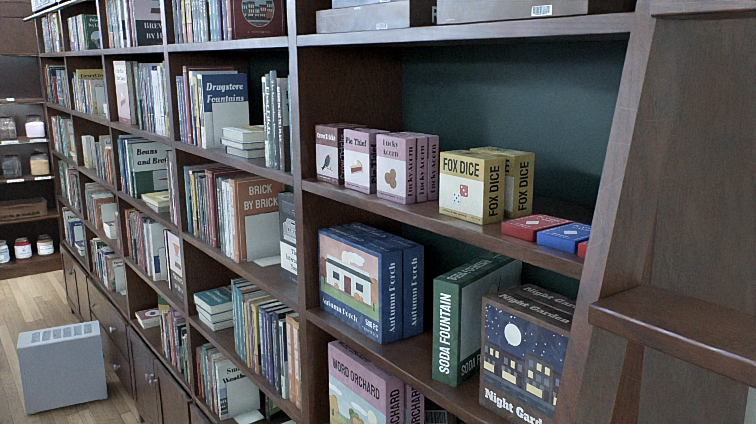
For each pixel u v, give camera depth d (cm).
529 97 127.2
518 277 132.9
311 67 144.9
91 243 381.3
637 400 82.1
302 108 145.5
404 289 136.9
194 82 200.7
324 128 142.3
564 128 121.2
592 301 57.4
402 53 158.1
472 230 103.4
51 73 416.7
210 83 197.9
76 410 339.7
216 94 199.6
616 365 60.6
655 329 50.9
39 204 549.8
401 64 158.9
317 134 145.2
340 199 135.5
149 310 313.9
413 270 137.4
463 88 142.2
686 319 52.3
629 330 52.9
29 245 559.3
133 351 311.9
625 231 57.4
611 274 57.4
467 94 141.4
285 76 156.7
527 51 126.0
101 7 281.8
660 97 56.7
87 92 332.0
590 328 57.4
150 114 246.1
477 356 123.1
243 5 177.7
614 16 77.3
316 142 146.1
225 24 179.3
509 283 129.9
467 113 142.2
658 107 56.8
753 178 88.5
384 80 156.9
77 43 338.3
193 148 206.0
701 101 77.4
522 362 102.6
